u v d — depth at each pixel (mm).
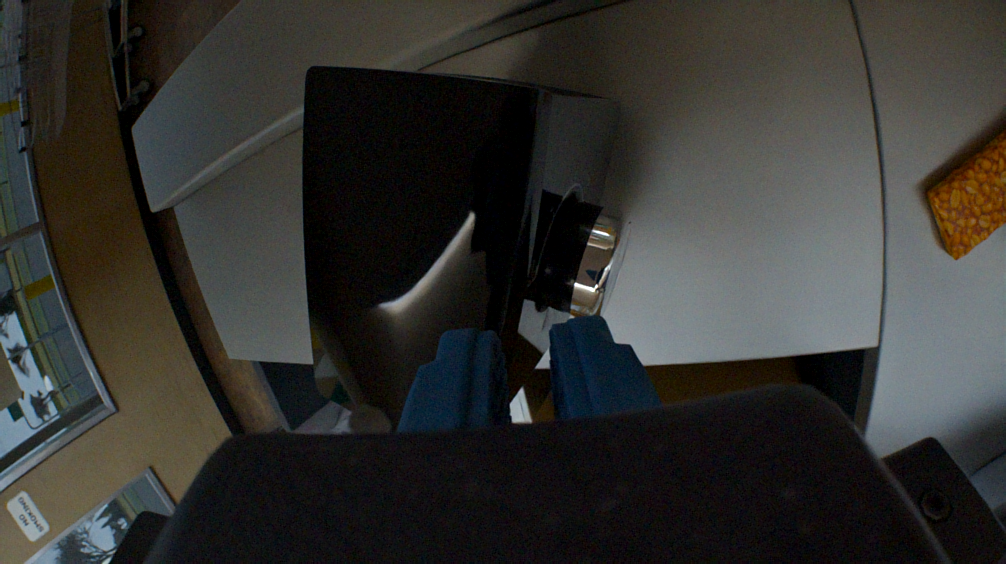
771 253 217
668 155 223
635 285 259
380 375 157
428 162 117
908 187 166
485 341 80
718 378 470
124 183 2040
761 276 223
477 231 122
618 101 210
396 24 222
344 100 120
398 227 128
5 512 999
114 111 1931
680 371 510
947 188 145
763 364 464
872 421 215
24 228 1444
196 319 2395
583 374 67
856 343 208
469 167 115
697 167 219
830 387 327
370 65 239
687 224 232
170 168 380
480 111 108
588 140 173
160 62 1731
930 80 138
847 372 272
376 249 135
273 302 424
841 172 184
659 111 217
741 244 223
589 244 159
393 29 224
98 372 1802
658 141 223
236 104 300
